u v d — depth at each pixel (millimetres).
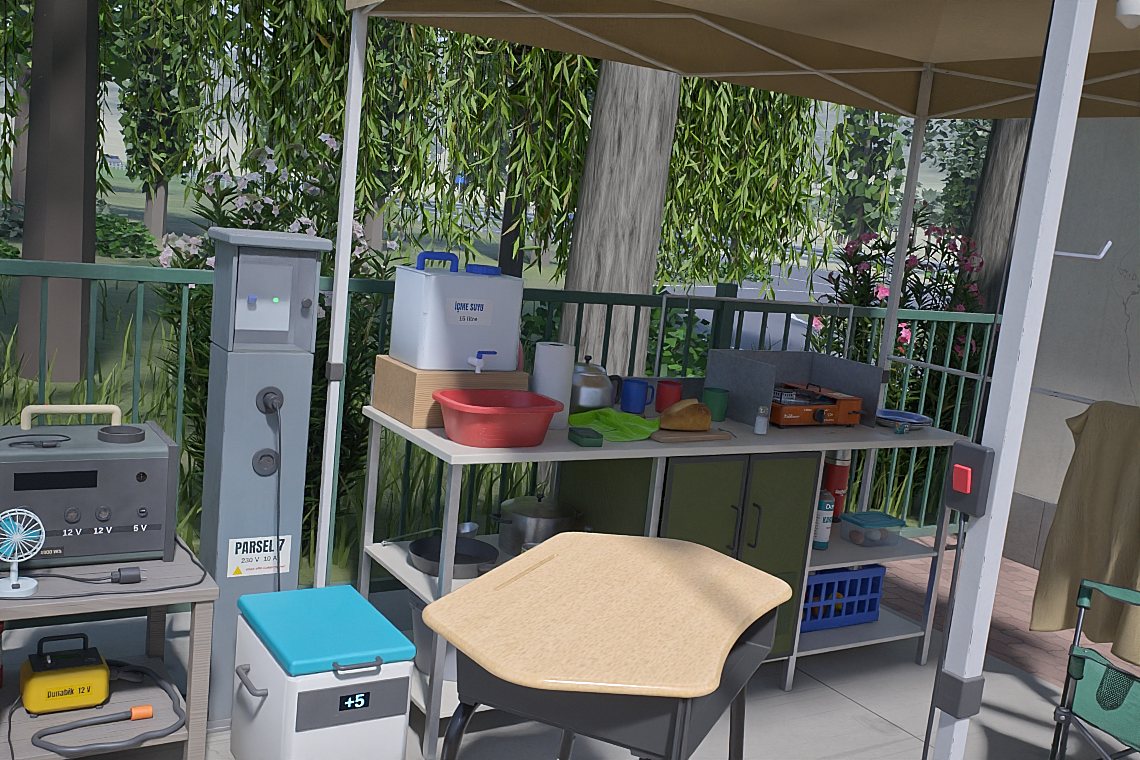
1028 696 3634
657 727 1656
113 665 2849
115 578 2463
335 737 2471
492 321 3015
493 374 3014
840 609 3827
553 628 1764
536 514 3210
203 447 4044
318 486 4197
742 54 3615
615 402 3431
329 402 3060
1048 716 3493
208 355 3818
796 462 3290
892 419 3656
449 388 2951
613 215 5625
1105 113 3478
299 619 2614
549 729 3061
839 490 3957
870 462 4238
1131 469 3315
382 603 3853
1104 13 3178
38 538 2375
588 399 3285
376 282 3412
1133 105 3367
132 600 2420
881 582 3795
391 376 3032
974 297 5683
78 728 2528
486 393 2972
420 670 3057
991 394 1256
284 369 2811
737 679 1964
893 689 3576
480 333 3003
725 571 2141
